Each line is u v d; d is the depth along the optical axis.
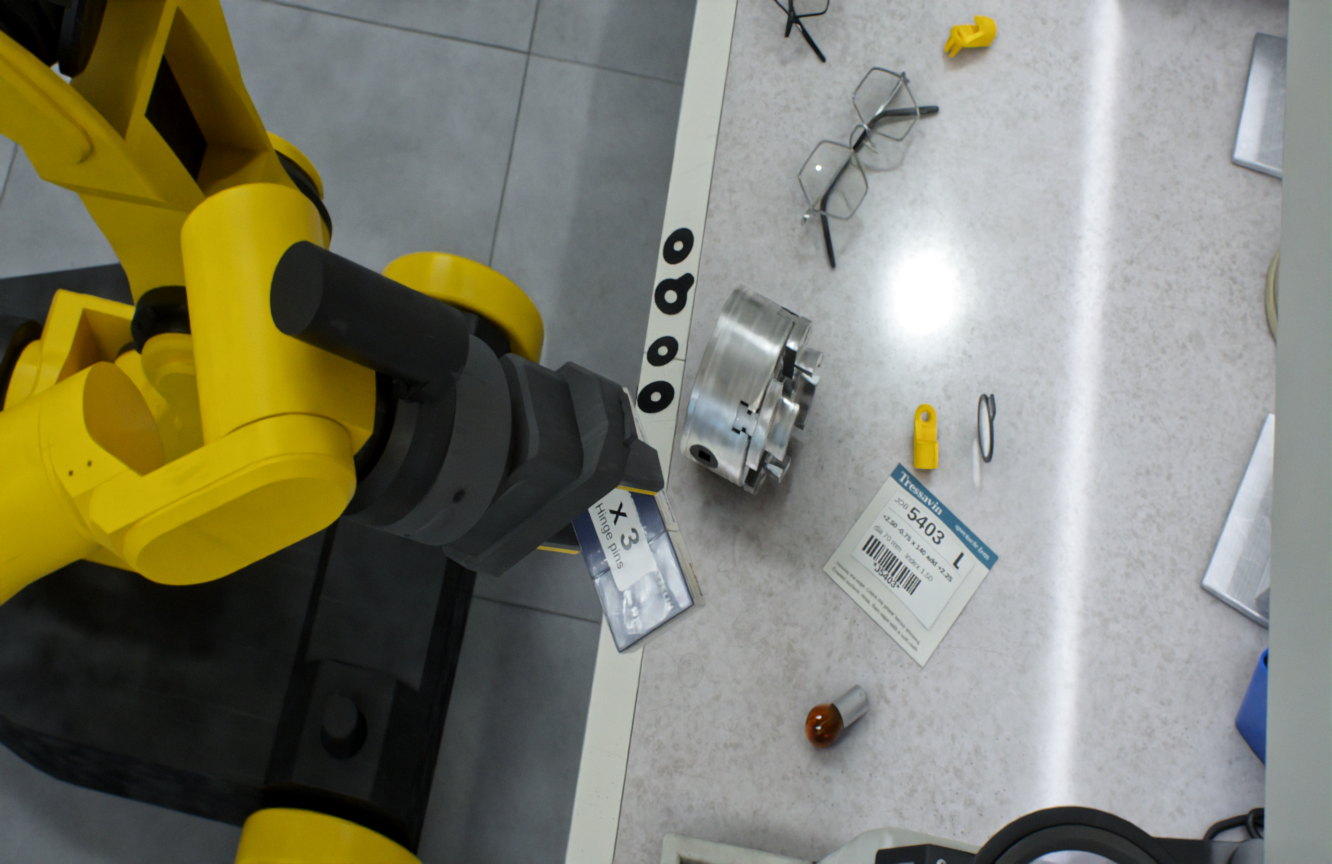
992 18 1.546
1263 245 1.480
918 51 1.535
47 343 2.088
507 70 2.625
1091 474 1.413
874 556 1.380
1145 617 1.376
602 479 1.058
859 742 1.340
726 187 1.489
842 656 1.361
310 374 0.920
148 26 1.589
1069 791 1.331
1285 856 0.886
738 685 1.352
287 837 2.058
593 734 1.338
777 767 1.333
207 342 0.928
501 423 1.009
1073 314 1.457
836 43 1.536
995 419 1.426
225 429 0.910
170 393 1.771
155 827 2.262
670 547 1.126
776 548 1.388
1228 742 1.346
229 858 2.251
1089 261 1.473
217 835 2.260
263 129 1.713
